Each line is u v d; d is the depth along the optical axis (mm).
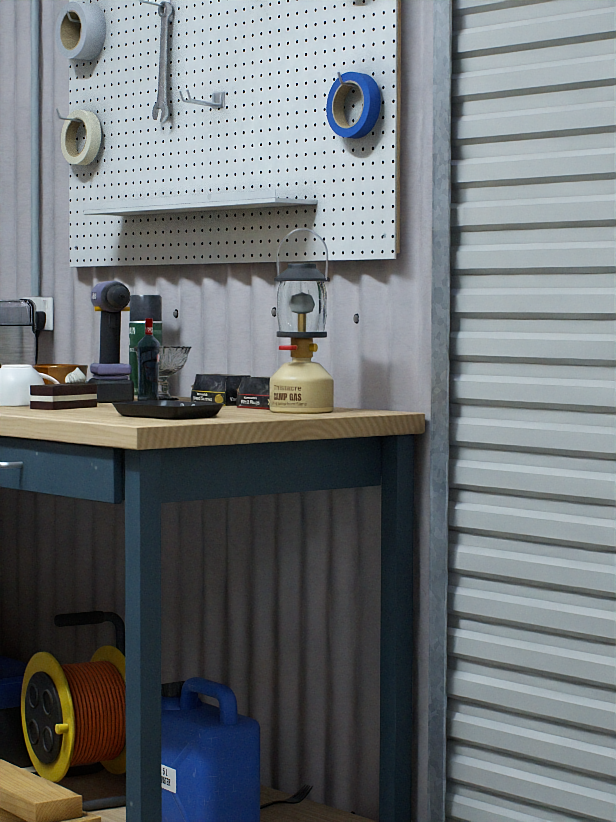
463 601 3037
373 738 3292
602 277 2804
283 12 3359
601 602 2827
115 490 2828
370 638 3283
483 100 2979
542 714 2913
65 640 4042
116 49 3761
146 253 3705
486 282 2988
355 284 3298
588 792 2852
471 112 3001
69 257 3990
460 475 3032
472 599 3021
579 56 2823
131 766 2829
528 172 2896
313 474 3062
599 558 2827
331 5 3259
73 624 3446
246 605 3565
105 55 3791
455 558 3048
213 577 3627
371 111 3146
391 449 3140
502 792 2989
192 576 3684
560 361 2867
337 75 3253
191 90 3575
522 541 2948
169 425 2794
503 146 2950
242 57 3453
